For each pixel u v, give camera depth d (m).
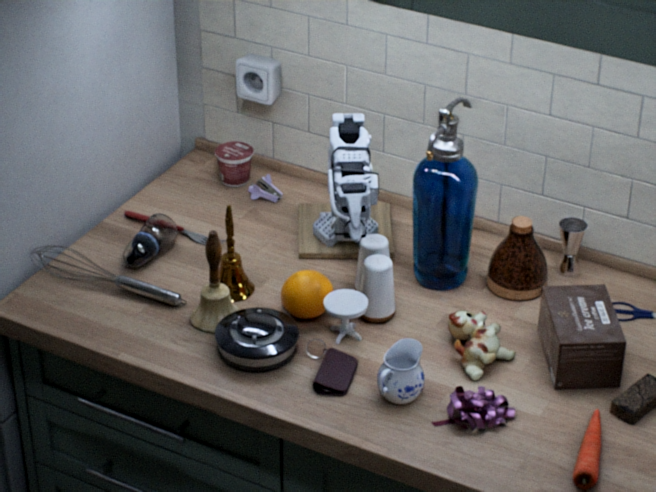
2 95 2.271
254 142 2.728
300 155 2.689
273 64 2.595
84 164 2.520
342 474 2.186
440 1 2.010
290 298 2.300
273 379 2.210
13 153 2.335
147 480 2.438
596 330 2.171
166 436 2.275
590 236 2.461
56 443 2.515
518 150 2.451
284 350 2.213
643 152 2.335
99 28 2.452
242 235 2.545
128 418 2.304
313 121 2.636
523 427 2.117
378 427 2.117
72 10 2.372
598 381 2.184
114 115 2.562
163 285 2.417
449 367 2.235
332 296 2.281
